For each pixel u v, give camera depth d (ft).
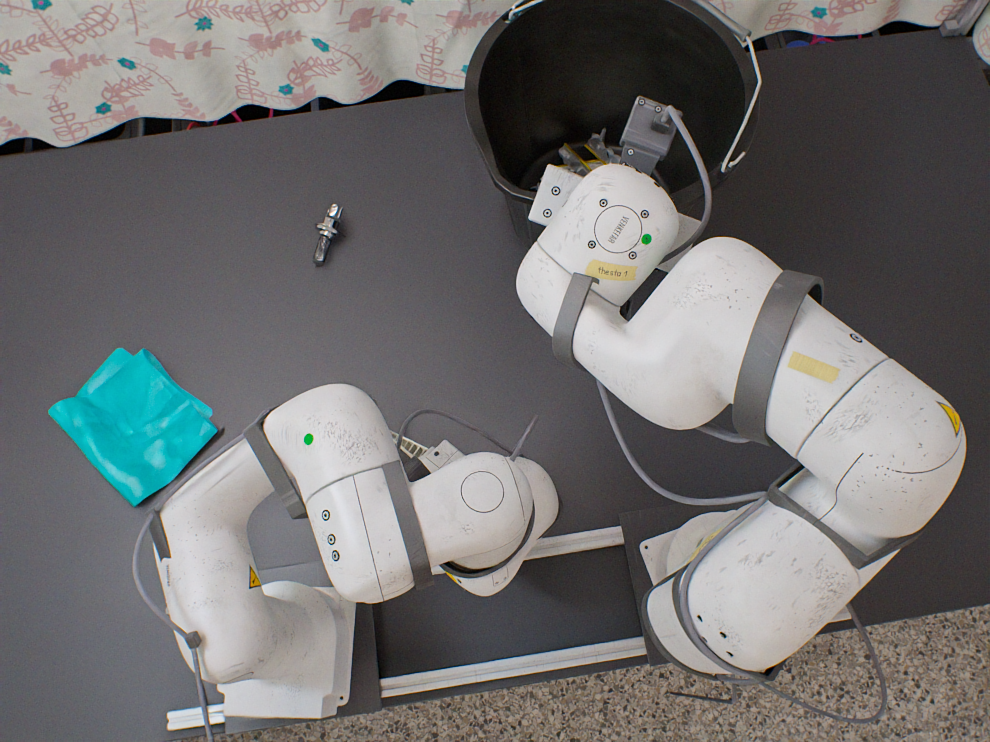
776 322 1.475
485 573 2.217
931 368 3.458
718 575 1.600
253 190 3.842
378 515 1.870
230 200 3.825
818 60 4.059
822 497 1.606
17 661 3.096
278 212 3.796
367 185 3.839
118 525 3.281
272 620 2.316
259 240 3.744
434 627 3.118
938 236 3.687
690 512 3.172
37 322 3.616
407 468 2.642
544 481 2.386
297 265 3.693
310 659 2.755
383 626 3.123
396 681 2.988
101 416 3.401
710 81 3.170
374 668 2.987
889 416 1.373
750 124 2.877
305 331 3.574
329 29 3.545
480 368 3.497
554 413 3.418
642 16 3.194
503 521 1.921
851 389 1.409
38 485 3.346
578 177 2.036
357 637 3.027
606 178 1.673
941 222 3.713
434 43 3.765
